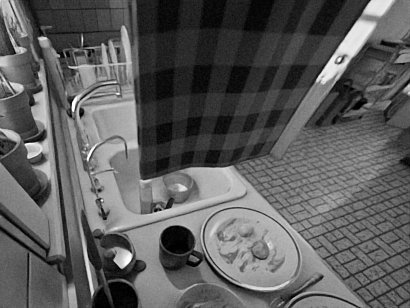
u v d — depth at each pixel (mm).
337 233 1615
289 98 179
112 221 487
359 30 1308
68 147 695
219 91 151
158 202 814
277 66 148
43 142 417
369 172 2113
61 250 269
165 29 110
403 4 2004
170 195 762
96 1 1248
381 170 2139
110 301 288
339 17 133
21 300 170
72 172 614
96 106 868
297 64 154
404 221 1709
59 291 260
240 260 435
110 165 637
